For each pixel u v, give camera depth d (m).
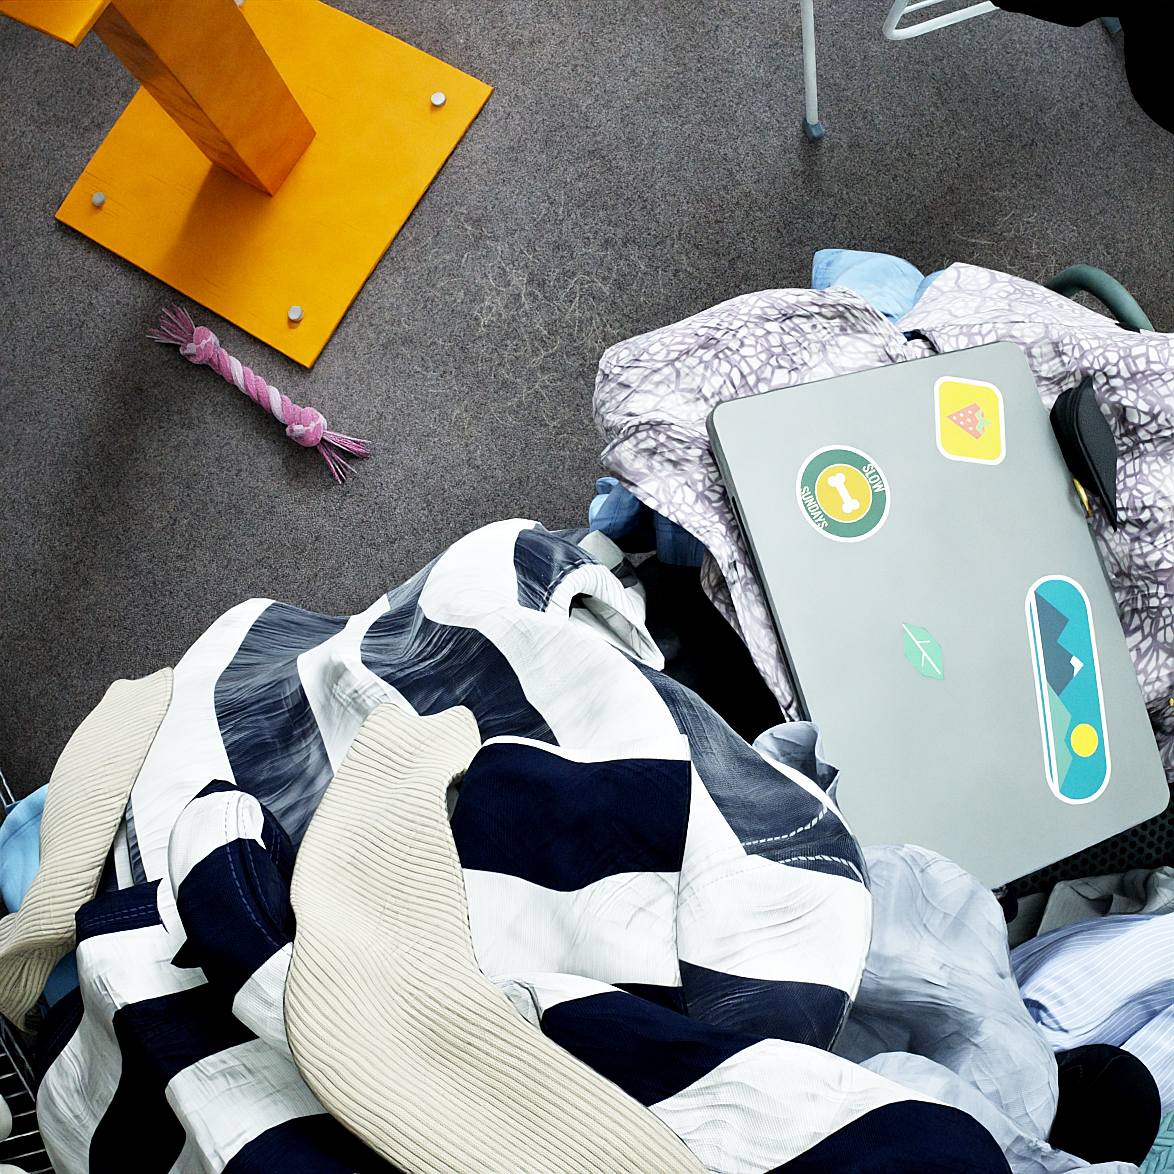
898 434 0.739
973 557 0.730
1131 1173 0.471
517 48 1.599
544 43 1.598
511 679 0.613
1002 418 0.755
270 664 0.740
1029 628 0.727
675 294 1.590
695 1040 0.487
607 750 0.545
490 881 0.526
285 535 1.590
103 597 1.592
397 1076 0.478
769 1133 0.481
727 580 0.691
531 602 0.644
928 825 0.690
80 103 1.606
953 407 0.750
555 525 1.586
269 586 1.590
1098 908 0.854
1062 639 0.729
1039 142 1.587
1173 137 1.585
